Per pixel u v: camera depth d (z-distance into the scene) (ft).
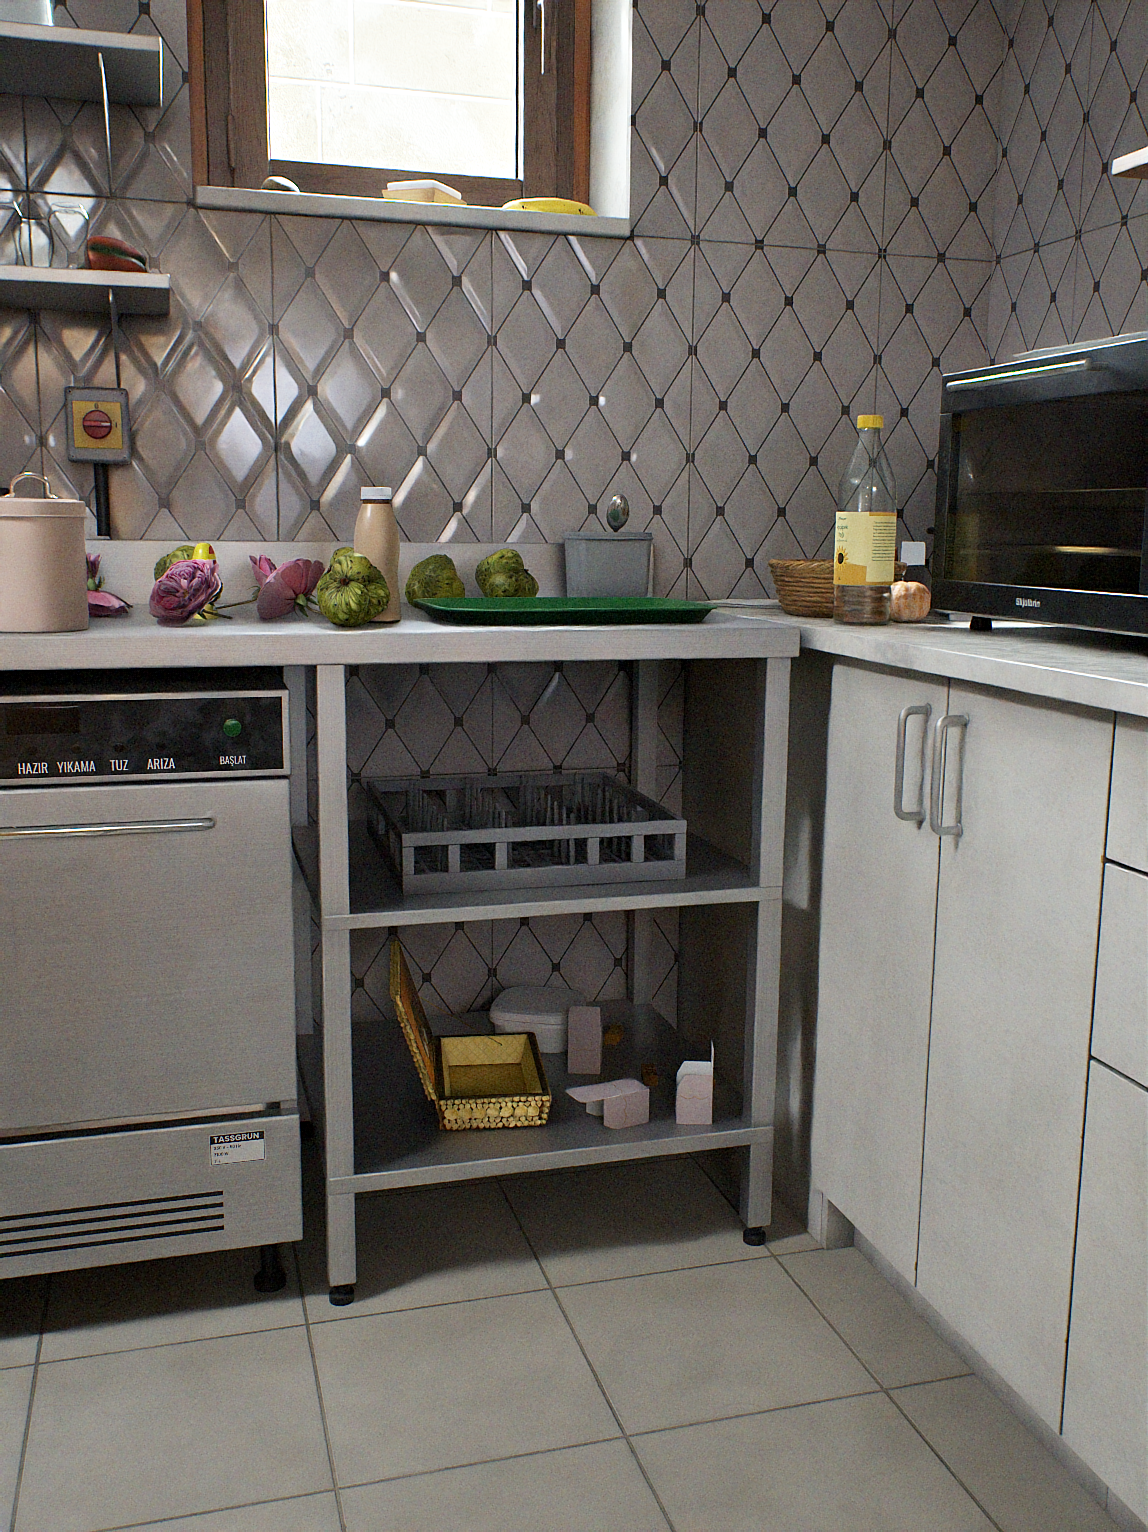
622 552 7.388
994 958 5.094
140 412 7.157
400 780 7.401
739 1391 5.607
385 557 6.077
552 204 7.631
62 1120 5.689
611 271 7.719
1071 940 4.650
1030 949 4.876
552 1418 5.424
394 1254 6.621
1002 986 5.051
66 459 7.095
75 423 6.886
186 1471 5.098
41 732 5.421
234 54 7.615
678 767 8.322
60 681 5.822
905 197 8.131
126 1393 5.547
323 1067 6.022
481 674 7.889
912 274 8.222
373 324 7.409
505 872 6.295
